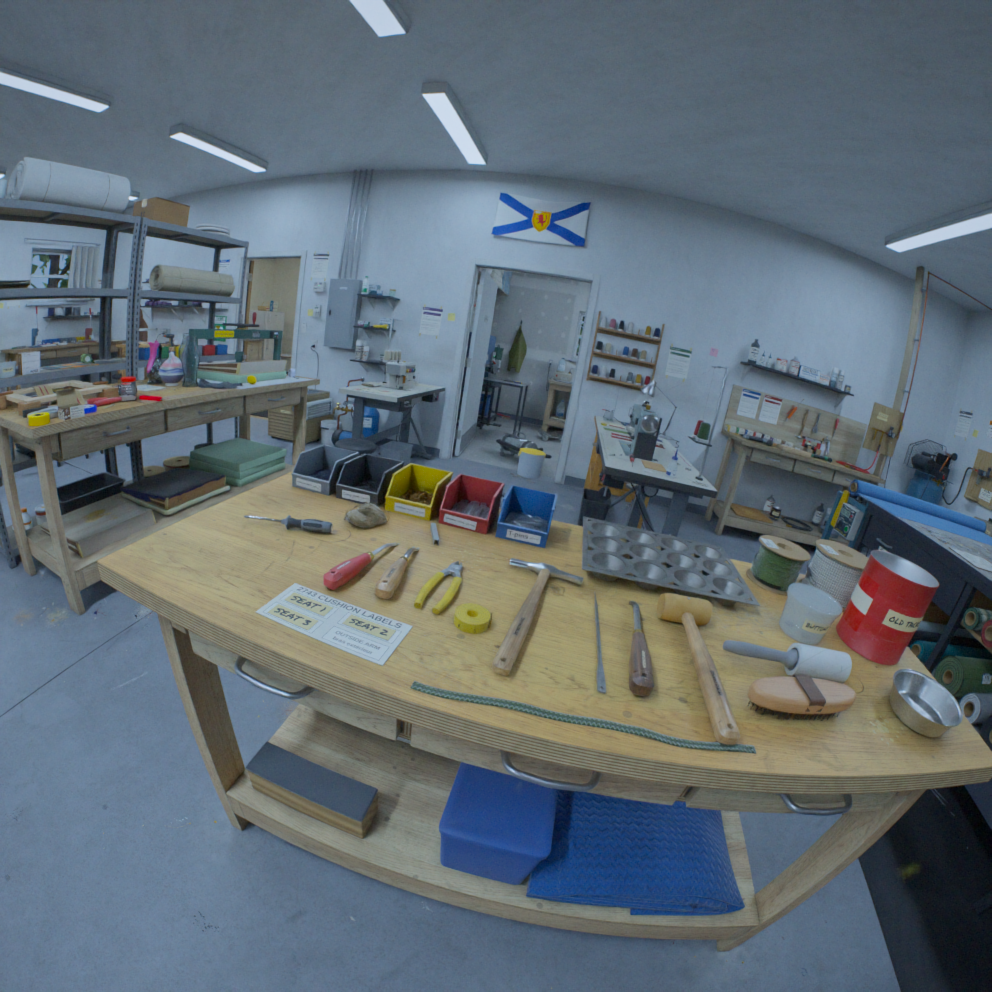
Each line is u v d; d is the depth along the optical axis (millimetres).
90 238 4304
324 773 832
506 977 623
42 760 768
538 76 1927
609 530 973
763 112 1654
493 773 818
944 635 1175
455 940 707
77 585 1376
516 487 995
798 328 3395
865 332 3206
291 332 8182
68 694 1032
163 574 560
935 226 1757
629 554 837
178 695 1224
